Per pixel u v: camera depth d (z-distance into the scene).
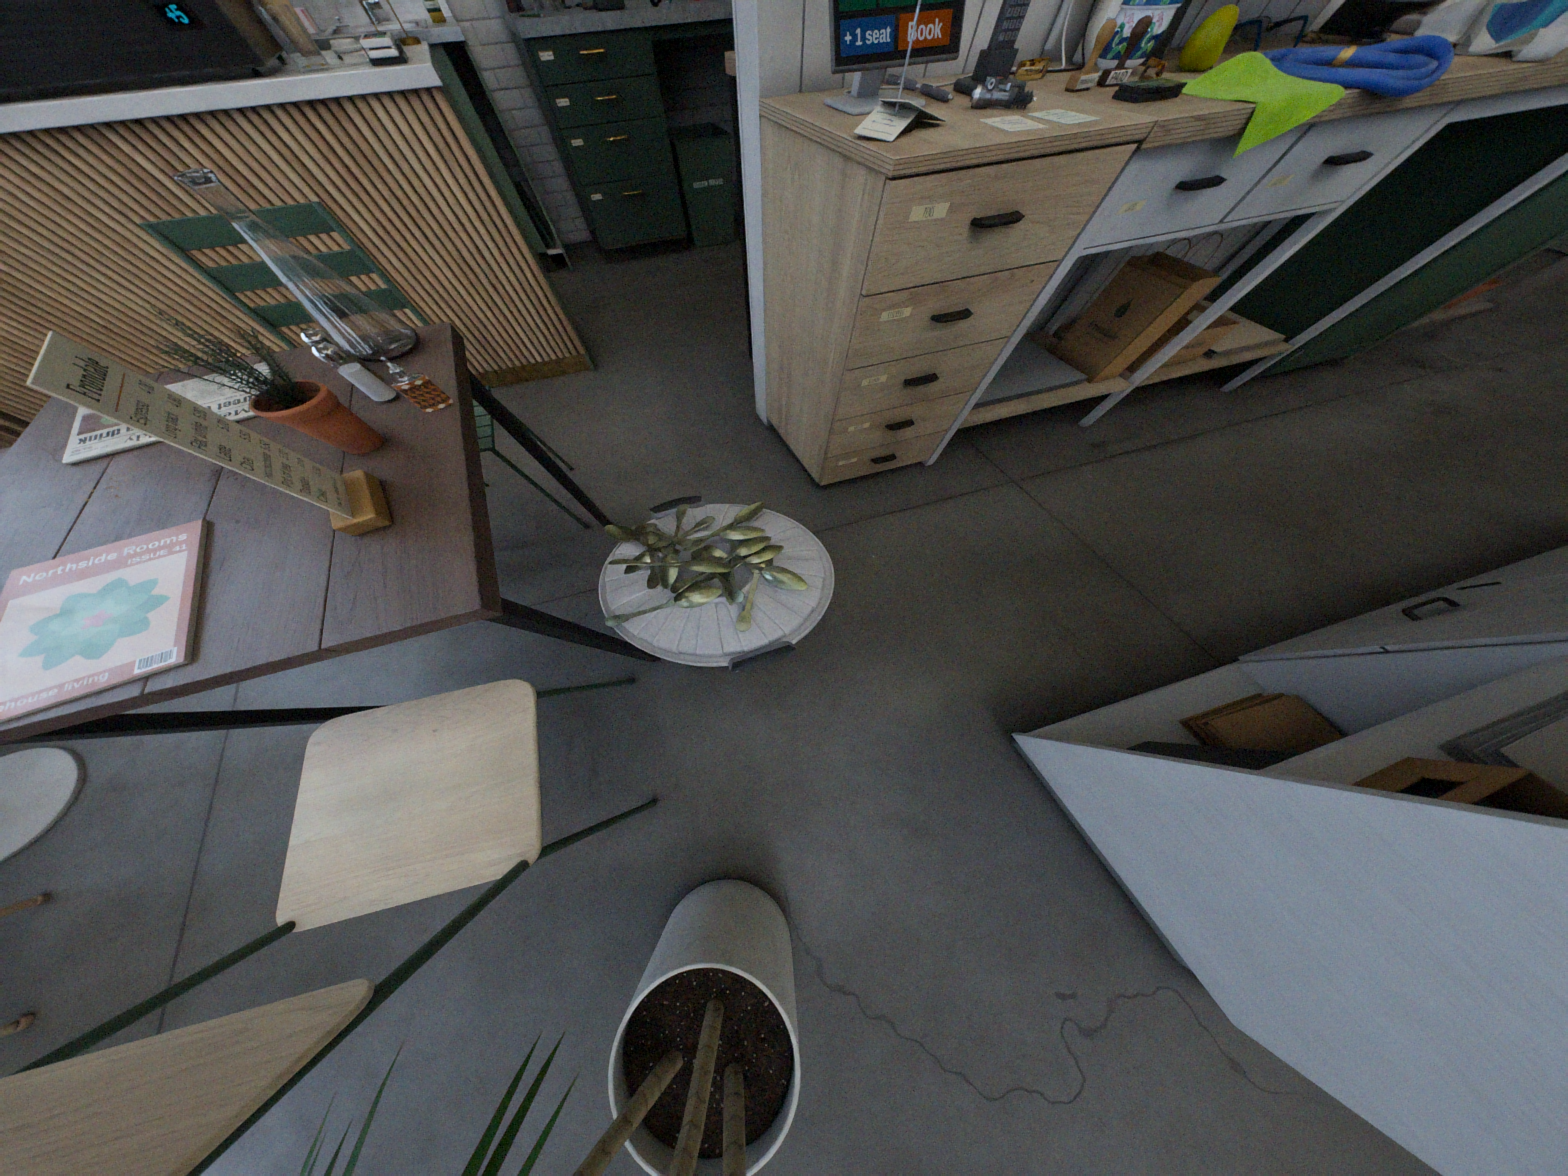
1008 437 1.457
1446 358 1.604
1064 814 0.850
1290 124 0.585
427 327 0.620
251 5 0.922
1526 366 1.560
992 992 0.714
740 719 0.975
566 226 2.413
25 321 1.106
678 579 0.589
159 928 0.804
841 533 1.258
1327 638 0.836
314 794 0.529
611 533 0.648
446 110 0.970
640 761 0.934
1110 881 0.789
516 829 0.500
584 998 0.729
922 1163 0.620
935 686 0.999
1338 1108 0.633
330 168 1.005
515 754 0.545
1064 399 1.236
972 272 0.687
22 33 0.755
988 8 0.664
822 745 0.938
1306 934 0.463
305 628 0.352
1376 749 0.470
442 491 0.434
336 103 0.918
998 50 0.603
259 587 0.376
